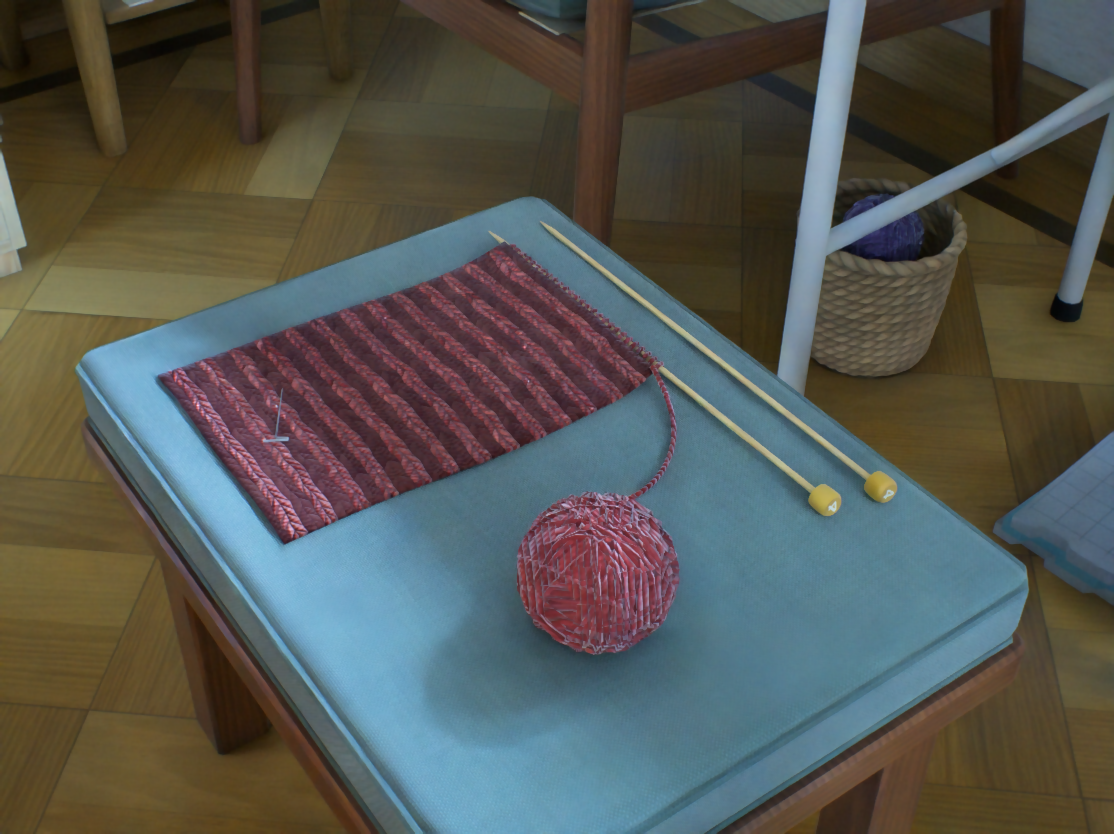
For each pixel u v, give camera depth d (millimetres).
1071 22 1723
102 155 1765
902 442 1375
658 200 1704
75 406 1399
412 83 1921
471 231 996
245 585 745
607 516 672
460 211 1679
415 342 893
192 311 1521
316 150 1782
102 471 909
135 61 1958
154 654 1162
